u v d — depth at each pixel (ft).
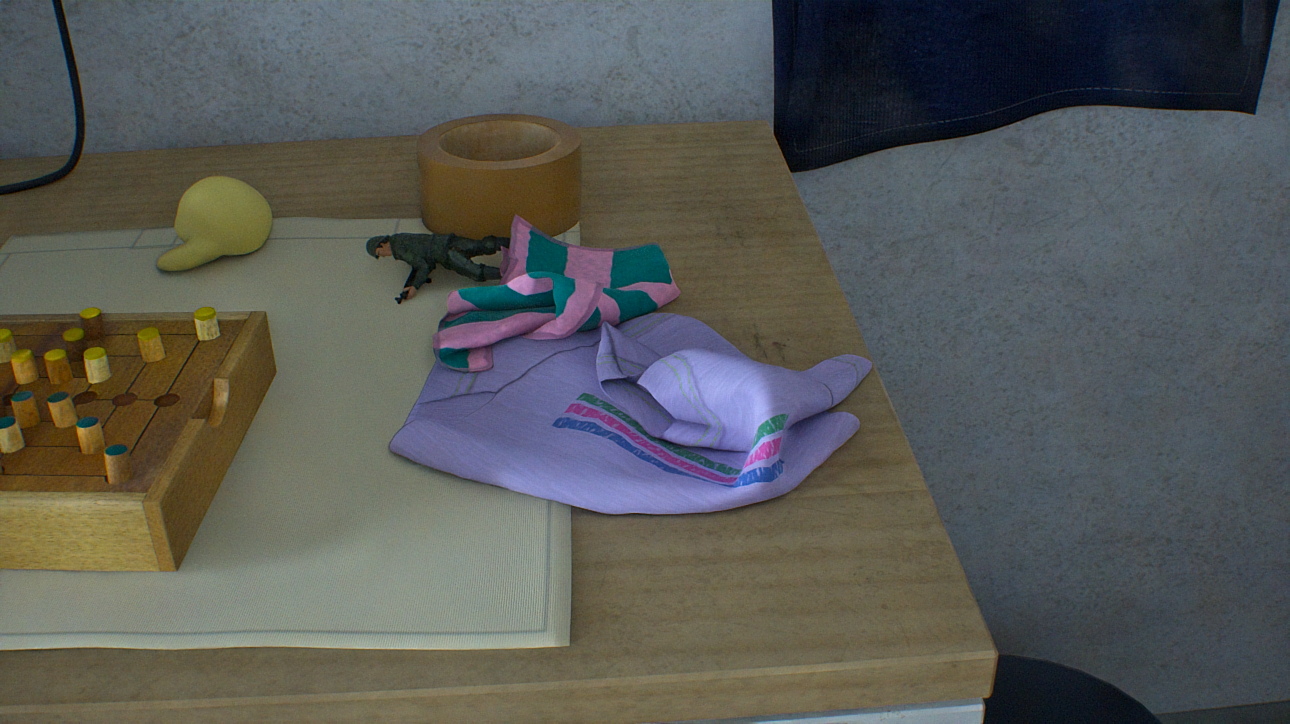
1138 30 3.293
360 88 3.295
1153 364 3.870
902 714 1.731
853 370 2.213
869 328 3.736
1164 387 3.912
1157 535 4.181
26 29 3.148
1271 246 3.712
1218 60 3.368
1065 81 3.397
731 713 1.702
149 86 3.245
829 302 2.504
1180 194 3.611
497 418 2.141
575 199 2.775
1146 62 3.336
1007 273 3.687
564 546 1.885
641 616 1.764
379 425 2.159
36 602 1.782
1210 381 3.916
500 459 1.992
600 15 3.257
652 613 1.769
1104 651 4.402
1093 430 3.965
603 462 1.978
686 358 2.114
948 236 3.619
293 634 1.726
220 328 2.189
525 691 1.657
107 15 3.151
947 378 3.835
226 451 2.036
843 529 1.917
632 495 1.930
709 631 1.737
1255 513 4.174
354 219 2.839
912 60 3.320
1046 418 3.930
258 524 1.936
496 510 1.959
